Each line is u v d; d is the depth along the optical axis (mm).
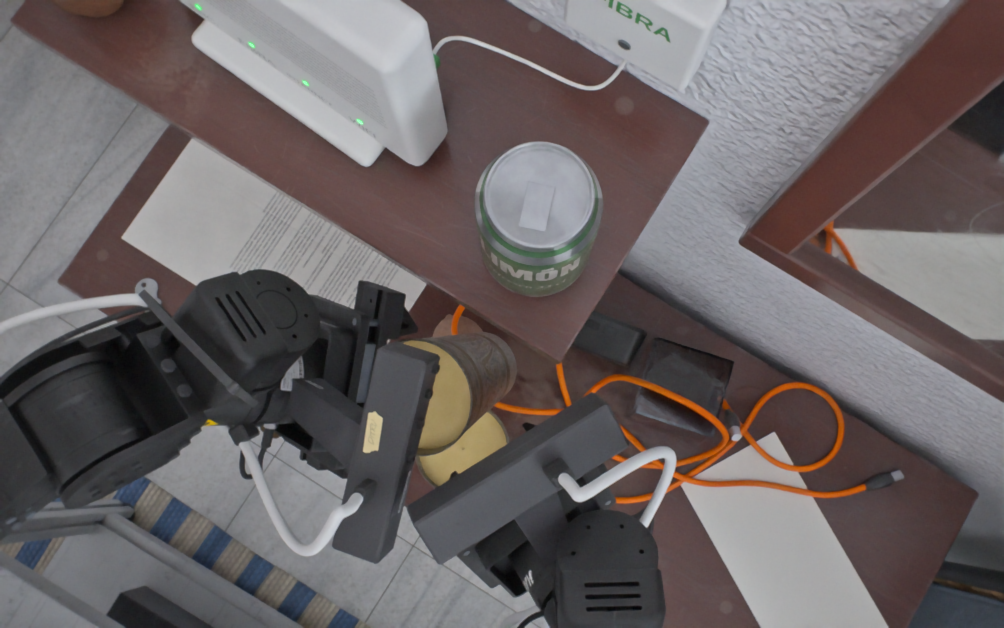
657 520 989
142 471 562
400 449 552
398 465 554
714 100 589
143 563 1600
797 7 457
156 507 1761
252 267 1027
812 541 985
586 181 493
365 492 542
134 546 1605
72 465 512
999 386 681
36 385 516
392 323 655
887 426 1033
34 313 587
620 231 604
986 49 373
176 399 545
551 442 534
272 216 1036
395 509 566
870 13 431
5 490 519
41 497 543
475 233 603
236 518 1770
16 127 1883
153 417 562
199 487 1778
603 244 603
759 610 974
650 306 1023
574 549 552
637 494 993
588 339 948
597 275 599
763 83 538
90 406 522
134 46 621
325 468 699
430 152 585
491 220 486
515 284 556
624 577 531
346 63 480
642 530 560
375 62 453
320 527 1769
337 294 1023
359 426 557
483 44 604
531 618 609
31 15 624
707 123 615
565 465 526
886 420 1014
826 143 518
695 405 913
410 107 504
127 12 624
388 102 494
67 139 1880
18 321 590
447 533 529
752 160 635
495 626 1743
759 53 512
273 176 608
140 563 1600
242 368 529
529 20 625
